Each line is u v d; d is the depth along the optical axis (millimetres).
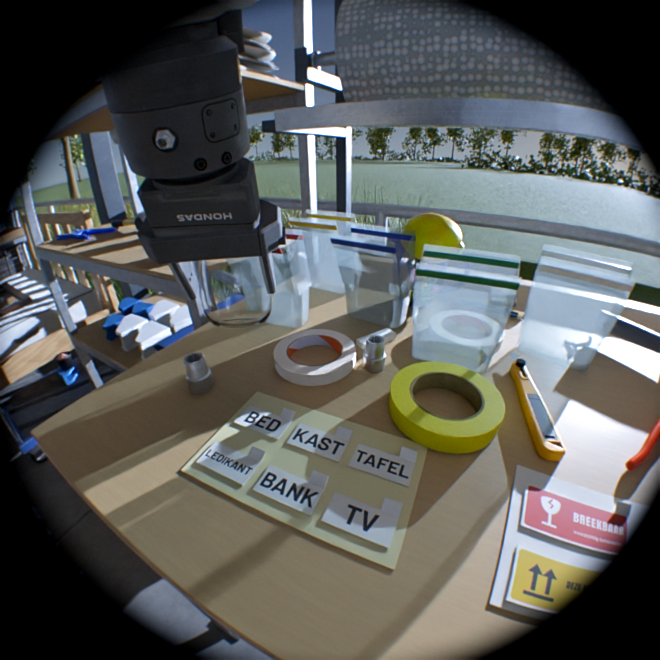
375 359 402
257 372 415
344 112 443
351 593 196
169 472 279
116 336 1177
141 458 291
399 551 220
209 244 243
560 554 206
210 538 228
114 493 256
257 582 202
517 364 397
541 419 317
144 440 311
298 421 337
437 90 408
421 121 403
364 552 220
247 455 298
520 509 244
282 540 229
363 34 389
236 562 213
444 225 436
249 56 669
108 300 1854
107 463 283
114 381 395
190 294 300
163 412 348
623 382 382
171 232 231
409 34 365
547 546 214
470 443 291
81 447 298
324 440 313
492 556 213
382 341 398
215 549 221
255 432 323
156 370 418
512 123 355
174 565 207
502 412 313
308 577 206
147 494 258
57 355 1450
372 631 175
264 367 424
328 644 168
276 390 383
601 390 371
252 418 339
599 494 246
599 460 280
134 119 154
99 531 984
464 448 294
